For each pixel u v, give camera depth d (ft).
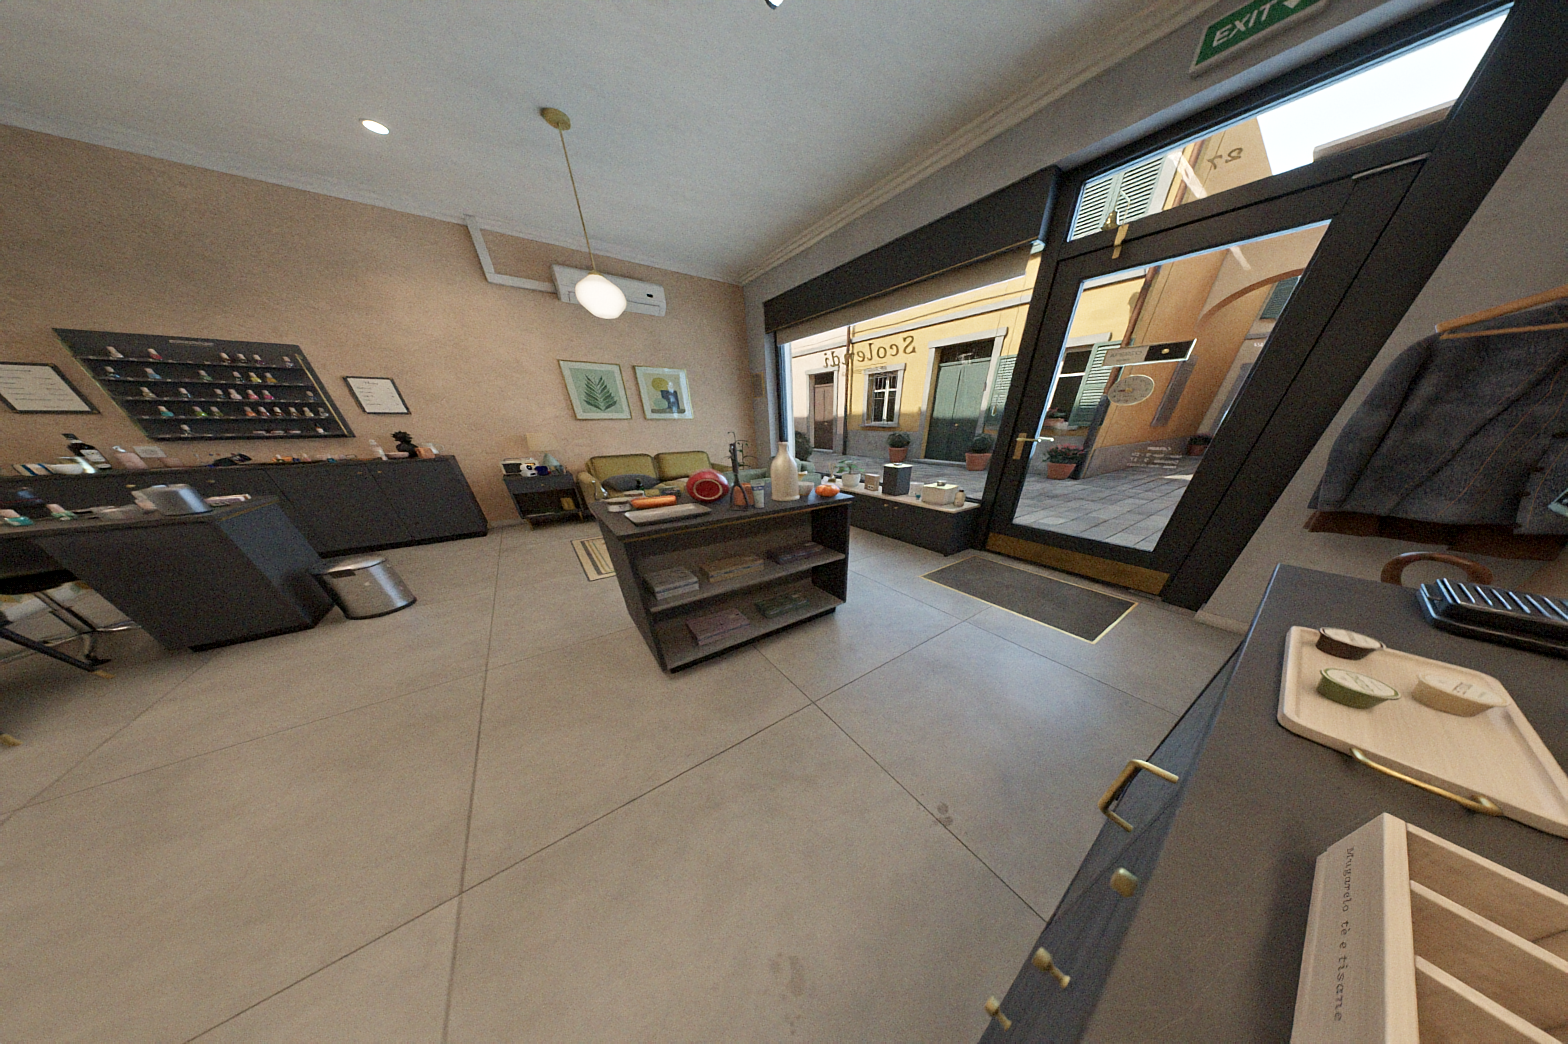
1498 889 0.495
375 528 8.552
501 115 5.528
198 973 2.086
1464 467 3.062
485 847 2.696
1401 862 0.502
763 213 8.186
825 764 3.332
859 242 8.153
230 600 4.907
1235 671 1.118
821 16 4.191
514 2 4.036
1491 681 1.011
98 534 4.155
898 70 4.844
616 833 2.783
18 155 5.505
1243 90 4.134
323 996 2.000
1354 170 3.803
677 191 7.384
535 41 4.452
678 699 4.115
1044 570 7.564
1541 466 2.831
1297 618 1.409
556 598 6.468
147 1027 1.900
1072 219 5.640
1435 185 3.522
